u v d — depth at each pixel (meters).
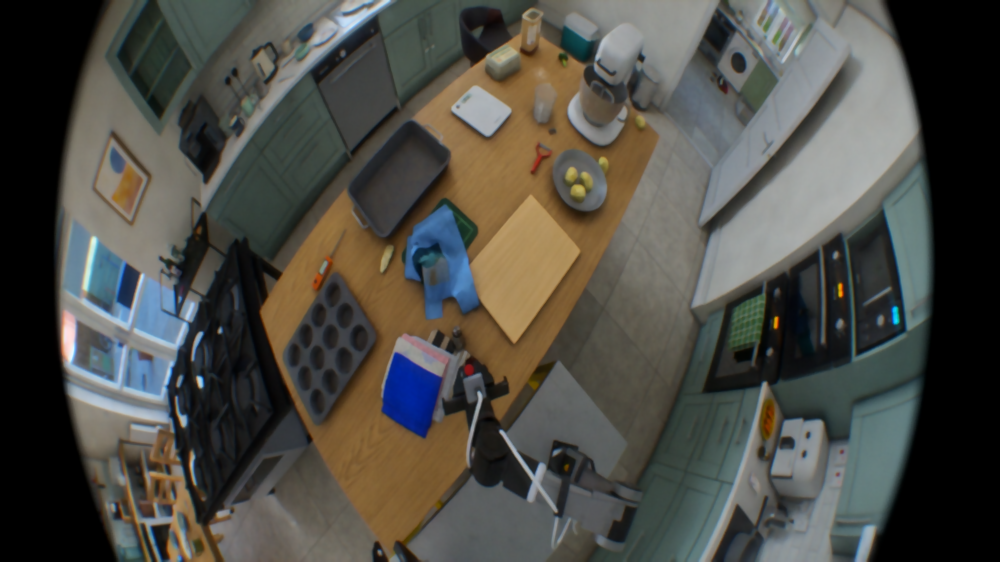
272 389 0.760
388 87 1.903
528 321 0.766
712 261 1.710
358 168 2.020
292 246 1.796
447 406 0.503
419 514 0.603
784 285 0.797
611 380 1.590
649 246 1.887
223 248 1.542
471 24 1.598
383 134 2.130
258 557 0.933
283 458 1.040
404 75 1.973
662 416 1.504
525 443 0.712
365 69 1.612
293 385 0.682
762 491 0.536
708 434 0.971
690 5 1.407
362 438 0.659
